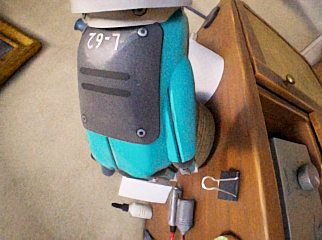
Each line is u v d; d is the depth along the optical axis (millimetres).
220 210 135
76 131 325
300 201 176
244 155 153
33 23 326
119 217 261
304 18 794
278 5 742
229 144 182
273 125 350
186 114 50
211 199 155
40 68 307
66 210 176
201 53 276
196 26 809
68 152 272
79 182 248
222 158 179
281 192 174
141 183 223
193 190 193
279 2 730
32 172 164
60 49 400
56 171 216
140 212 254
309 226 149
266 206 104
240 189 133
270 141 238
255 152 144
